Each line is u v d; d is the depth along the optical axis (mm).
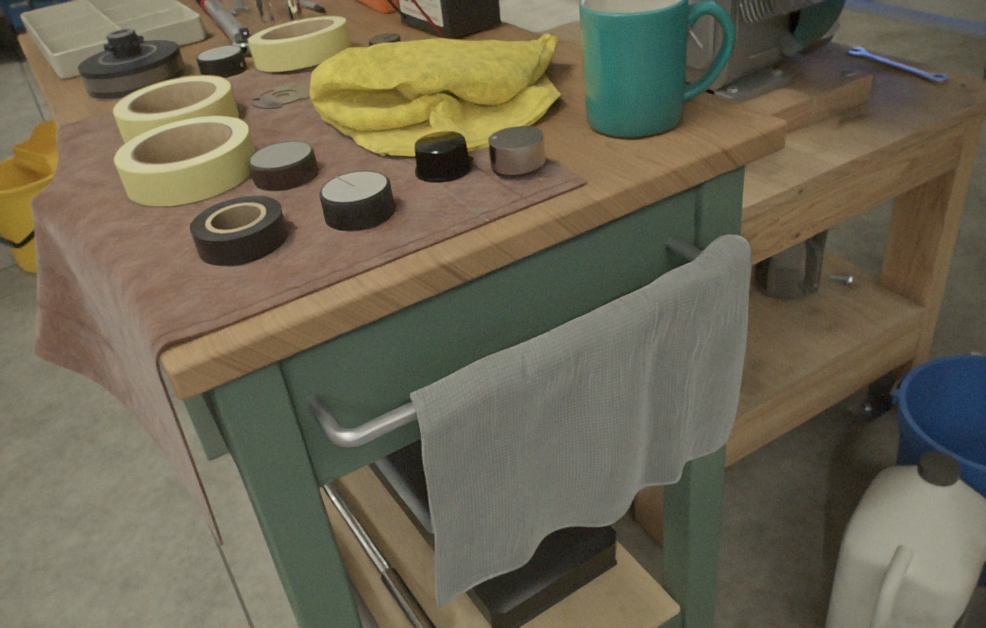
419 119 683
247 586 1336
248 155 662
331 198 566
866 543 996
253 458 549
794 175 1014
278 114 775
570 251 620
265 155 649
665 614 947
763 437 1257
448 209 580
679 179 603
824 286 1411
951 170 1206
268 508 574
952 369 1221
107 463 1621
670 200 649
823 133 1097
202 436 1555
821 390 1281
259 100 809
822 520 1301
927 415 1257
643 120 629
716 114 660
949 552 957
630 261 657
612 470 638
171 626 1292
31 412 1787
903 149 1110
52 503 1549
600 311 589
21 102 3620
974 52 2747
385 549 1074
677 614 959
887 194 1137
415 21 945
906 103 1140
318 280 524
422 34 937
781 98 1112
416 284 527
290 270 537
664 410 664
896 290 1370
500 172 601
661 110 628
